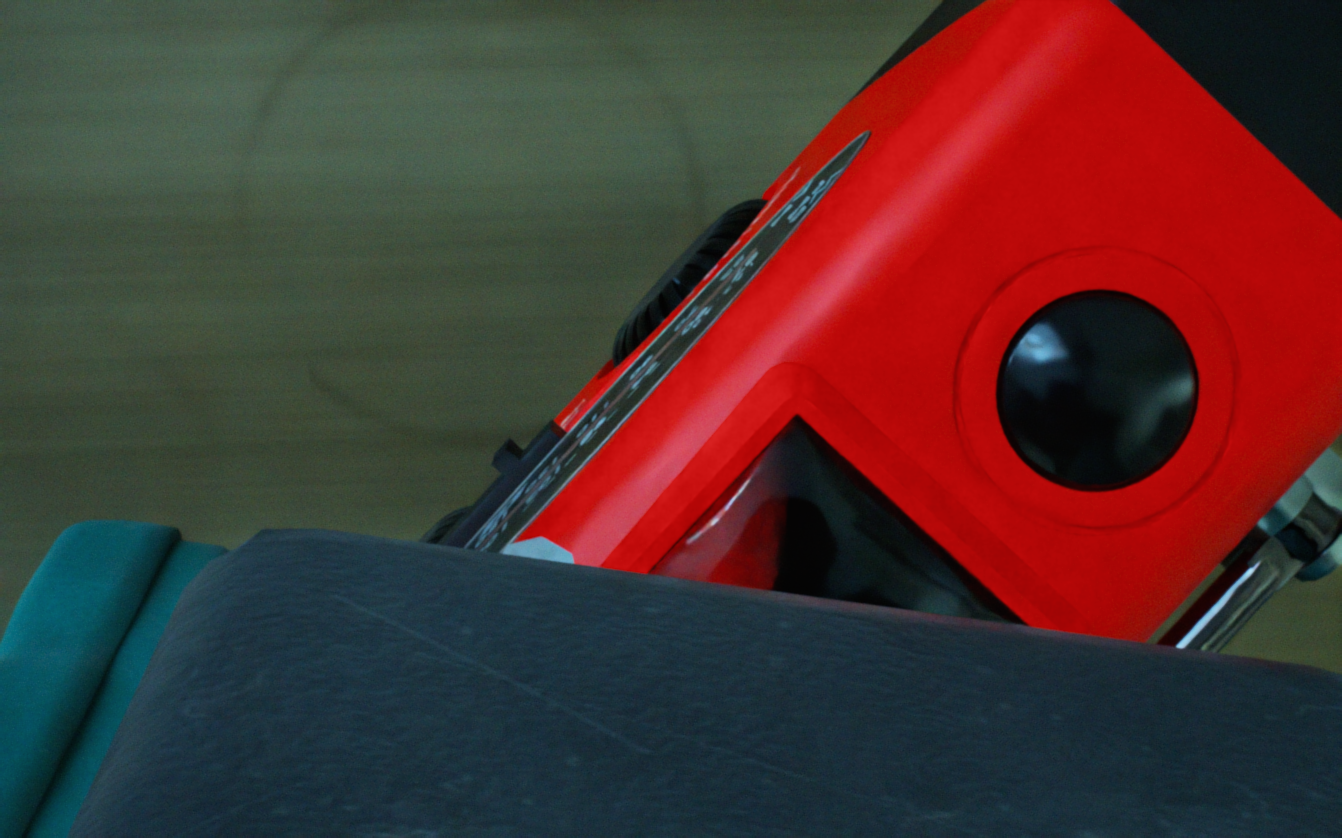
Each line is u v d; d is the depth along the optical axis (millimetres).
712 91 255
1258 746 58
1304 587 269
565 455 149
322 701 53
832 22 253
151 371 261
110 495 264
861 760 54
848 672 59
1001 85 131
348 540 62
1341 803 56
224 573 60
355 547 61
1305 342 133
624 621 59
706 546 131
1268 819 54
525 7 252
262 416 262
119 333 260
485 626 58
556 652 57
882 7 253
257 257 258
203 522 265
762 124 256
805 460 131
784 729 55
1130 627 135
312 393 262
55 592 141
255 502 264
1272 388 133
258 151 255
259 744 51
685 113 255
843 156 147
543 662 56
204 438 262
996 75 132
